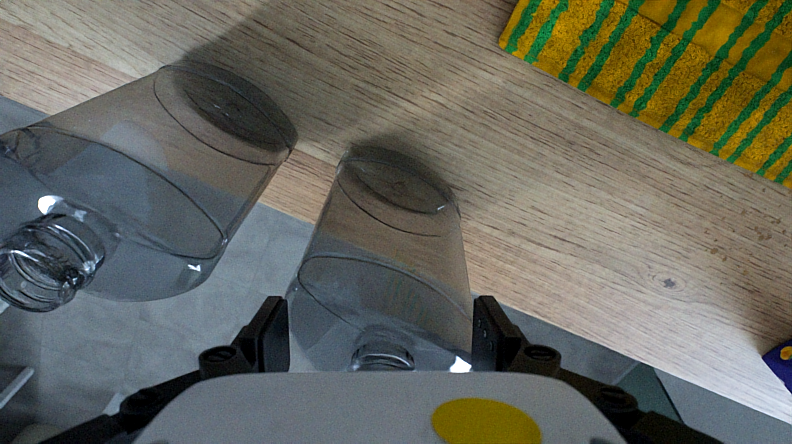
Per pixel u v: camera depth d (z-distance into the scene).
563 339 1.585
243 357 0.134
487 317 0.160
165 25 0.278
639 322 0.371
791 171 0.294
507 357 0.143
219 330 1.675
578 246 0.338
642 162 0.302
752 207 0.313
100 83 0.300
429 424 0.087
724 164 0.299
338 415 0.091
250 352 0.142
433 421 0.088
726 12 0.251
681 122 0.283
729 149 0.289
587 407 0.098
